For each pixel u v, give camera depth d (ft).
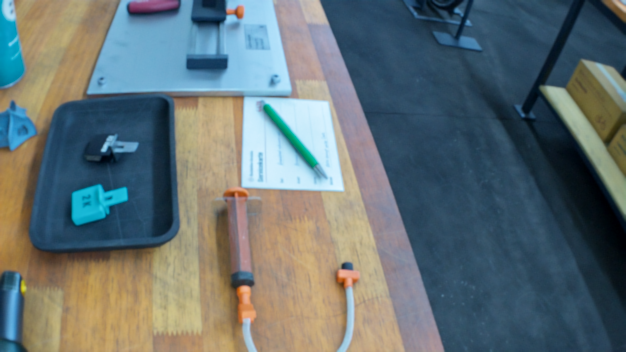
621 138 5.475
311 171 1.622
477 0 10.452
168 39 2.002
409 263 1.424
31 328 1.046
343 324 1.248
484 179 5.875
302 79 1.993
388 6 9.026
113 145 1.455
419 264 4.793
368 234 1.479
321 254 1.399
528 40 9.427
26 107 1.621
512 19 10.112
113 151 1.460
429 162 5.912
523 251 5.128
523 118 7.053
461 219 5.324
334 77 2.043
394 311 1.299
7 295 0.977
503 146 6.445
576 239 5.403
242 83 1.846
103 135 1.508
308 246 1.411
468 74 7.680
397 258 1.431
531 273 4.915
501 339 4.272
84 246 1.176
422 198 5.455
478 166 6.032
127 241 1.217
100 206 1.295
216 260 1.324
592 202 5.974
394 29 8.321
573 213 5.735
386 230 1.501
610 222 5.751
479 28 9.208
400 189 5.497
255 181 1.550
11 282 1.008
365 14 8.556
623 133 5.426
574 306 4.655
